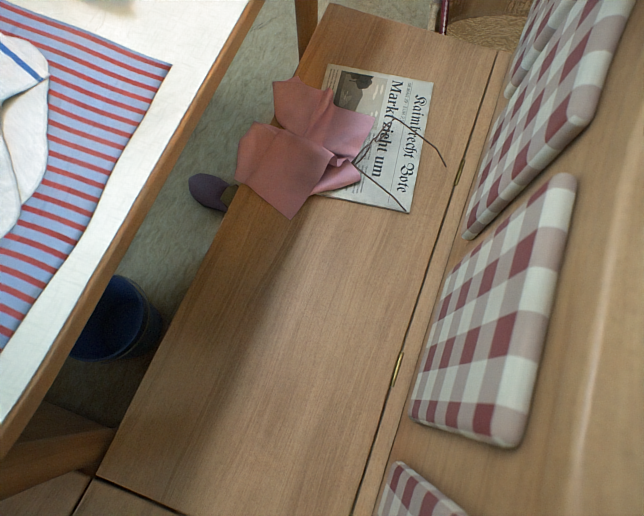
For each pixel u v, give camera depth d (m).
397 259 0.749
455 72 0.875
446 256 0.751
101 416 1.070
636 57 0.332
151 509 0.627
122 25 0.488
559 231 0.314
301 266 0.744
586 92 0.353
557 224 0.315
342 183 0.772
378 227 0.768
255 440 0.656
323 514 0.625
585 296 0.236
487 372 0.319
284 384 0.682
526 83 0.547
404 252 0.753
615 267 0.227
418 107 0.840
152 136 0.442
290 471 0.643
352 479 0.640
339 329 0.710
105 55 0.473
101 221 0.412
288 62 1.416
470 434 0.322
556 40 0.483
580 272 0.282
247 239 0.760
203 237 1.221
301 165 0.768
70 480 0.640
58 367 0.390
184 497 0.632
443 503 0.320
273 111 1.356
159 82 0.462
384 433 0.660
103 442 0.660
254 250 0.753
